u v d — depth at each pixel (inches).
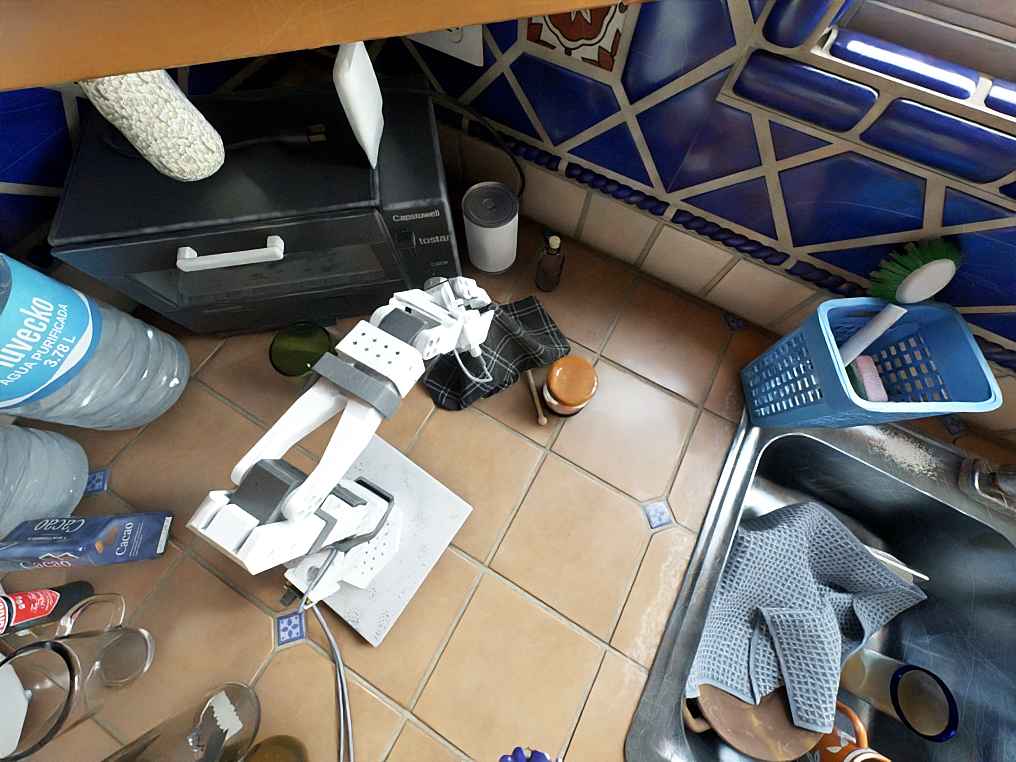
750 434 19.64
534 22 14.59
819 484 23.06
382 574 16.55
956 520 19.26
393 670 15.87
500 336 17.93
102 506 17.87
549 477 18.78
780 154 14.09
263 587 16.84
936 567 21.22
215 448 18.94
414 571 16.61
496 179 22.85
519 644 16.28
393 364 9.61
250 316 19.05
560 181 20.46
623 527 18.03
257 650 16.01
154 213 13.80
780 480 24.84
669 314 22.21
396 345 9.88
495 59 16.65
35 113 14.91
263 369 20.47
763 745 18.35
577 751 15.06
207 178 14.44
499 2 3.03
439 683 15.74
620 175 18.38
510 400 20.13
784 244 17.07
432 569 17.22
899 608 21.55
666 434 19.67
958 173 11.84
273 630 16.35
